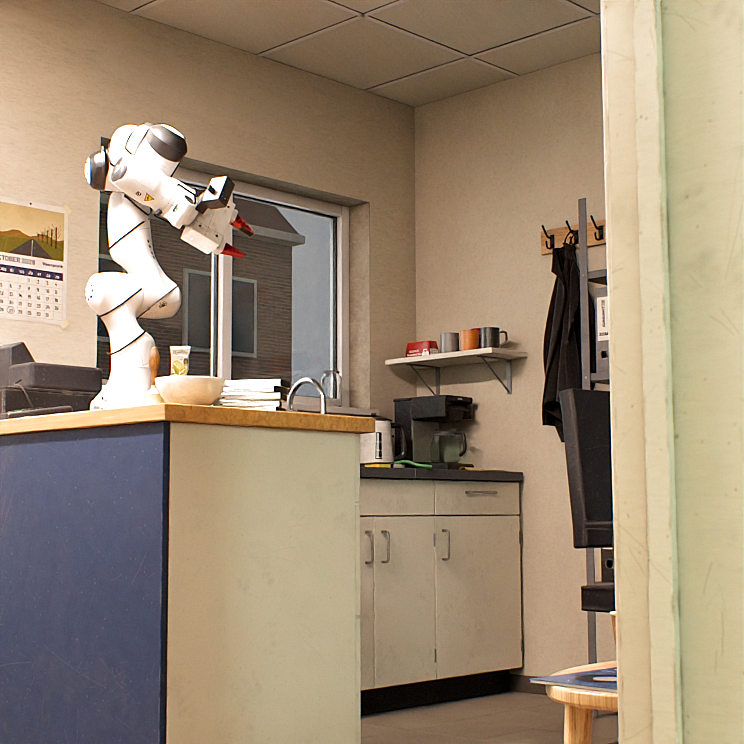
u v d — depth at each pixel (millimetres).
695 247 1322
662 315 1330
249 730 2640
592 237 5160
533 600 5249
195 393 2689
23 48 4454
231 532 2647
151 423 2572
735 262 1289
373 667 4618
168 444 2549
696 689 1284
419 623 4812
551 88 5384
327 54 5244
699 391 1307
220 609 2610
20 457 2908
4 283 4327
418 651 4796
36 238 4430
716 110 1318
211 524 2611
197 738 2543
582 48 5187
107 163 3269
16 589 2878
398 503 4781
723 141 1309
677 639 1297
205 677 2569
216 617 2601
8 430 2930
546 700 5015
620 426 1369
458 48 5182
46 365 3330
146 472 2571
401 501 4794
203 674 2566
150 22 4863
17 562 2883
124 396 3244
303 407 5235
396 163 5810
